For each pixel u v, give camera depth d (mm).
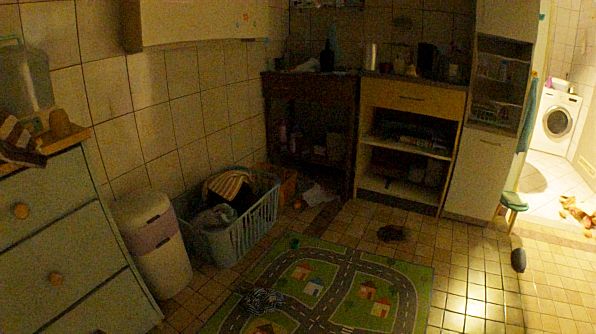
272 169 2030
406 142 1516
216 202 1225
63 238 478
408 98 1289
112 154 938
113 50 824
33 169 396
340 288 1100
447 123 1593
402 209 1646
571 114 2202
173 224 970
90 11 681
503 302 900
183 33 919
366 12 1563
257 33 1314
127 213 836
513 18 897
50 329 430
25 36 507
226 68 1433
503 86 1302
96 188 571
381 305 999
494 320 830
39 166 392
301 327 920
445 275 1114
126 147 996
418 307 966
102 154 895
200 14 960
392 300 1017
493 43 1233
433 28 1398
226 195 1210
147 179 1129
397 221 1536
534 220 1404
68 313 483
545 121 2411
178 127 1239
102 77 817
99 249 579
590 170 1769
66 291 483
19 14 467
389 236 1416
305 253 1312
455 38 1353
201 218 1205
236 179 1281
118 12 784
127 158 1011
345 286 1109
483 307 904
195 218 1257
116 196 987
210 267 1209
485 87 1369
